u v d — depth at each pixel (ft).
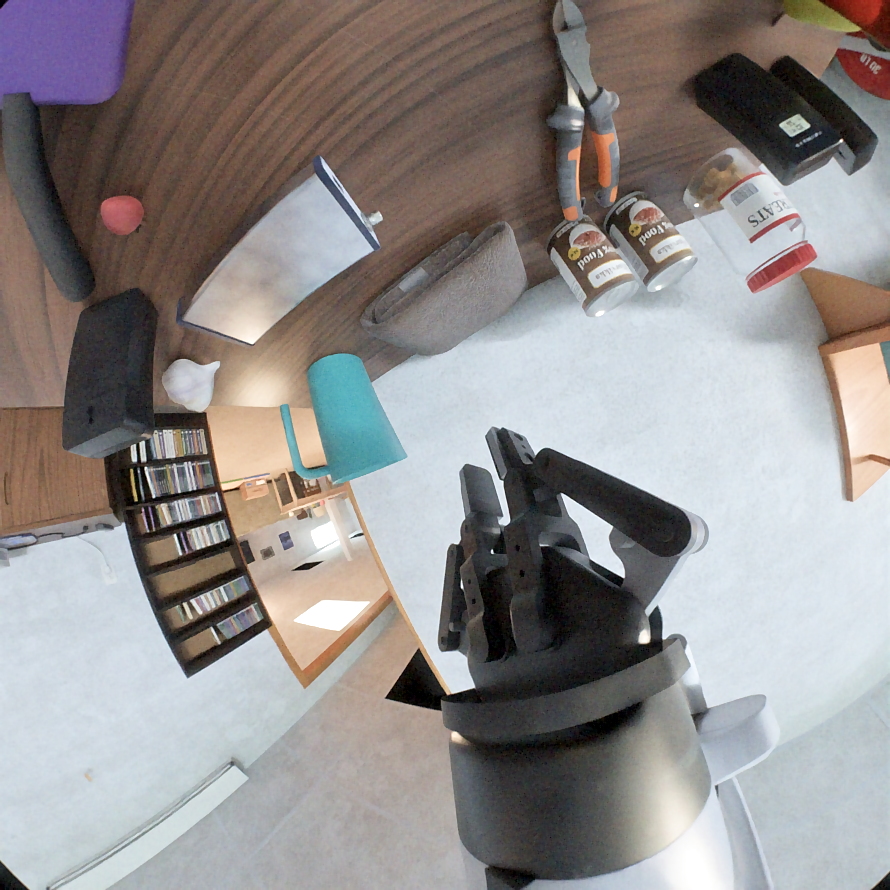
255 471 10.075
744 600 0.746
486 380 1.332
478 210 0.586
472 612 0.272
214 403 0.897
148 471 2.666
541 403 1.226
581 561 0.218
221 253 0.346
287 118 0.196
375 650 5.458
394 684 4.019
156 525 2.736
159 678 1.528
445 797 1.413
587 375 1.124
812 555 0.533
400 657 4.951
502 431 0.416
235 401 0.984
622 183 0.531
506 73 0.206
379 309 0.823
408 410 1.536
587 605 0.166
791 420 0.648
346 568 14.508
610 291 0.678
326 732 2.744
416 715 3.061
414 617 1.645
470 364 1.361
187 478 3.339
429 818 1.111
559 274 1.128
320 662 4.365
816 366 0.533
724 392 0.834
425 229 0.603
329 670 4.399
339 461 0.962
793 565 0.602
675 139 0.318
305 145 0.261
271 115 0.176
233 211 0.307
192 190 0.213
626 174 0.490
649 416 1.013
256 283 0.445
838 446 0.470
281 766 1.797
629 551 0.169
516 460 0.354
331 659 4.592
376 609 6.671
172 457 3.201
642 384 1.017
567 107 0.258
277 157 0.257
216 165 0.203
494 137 0.360
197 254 0.336
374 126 0.277
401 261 0.699
